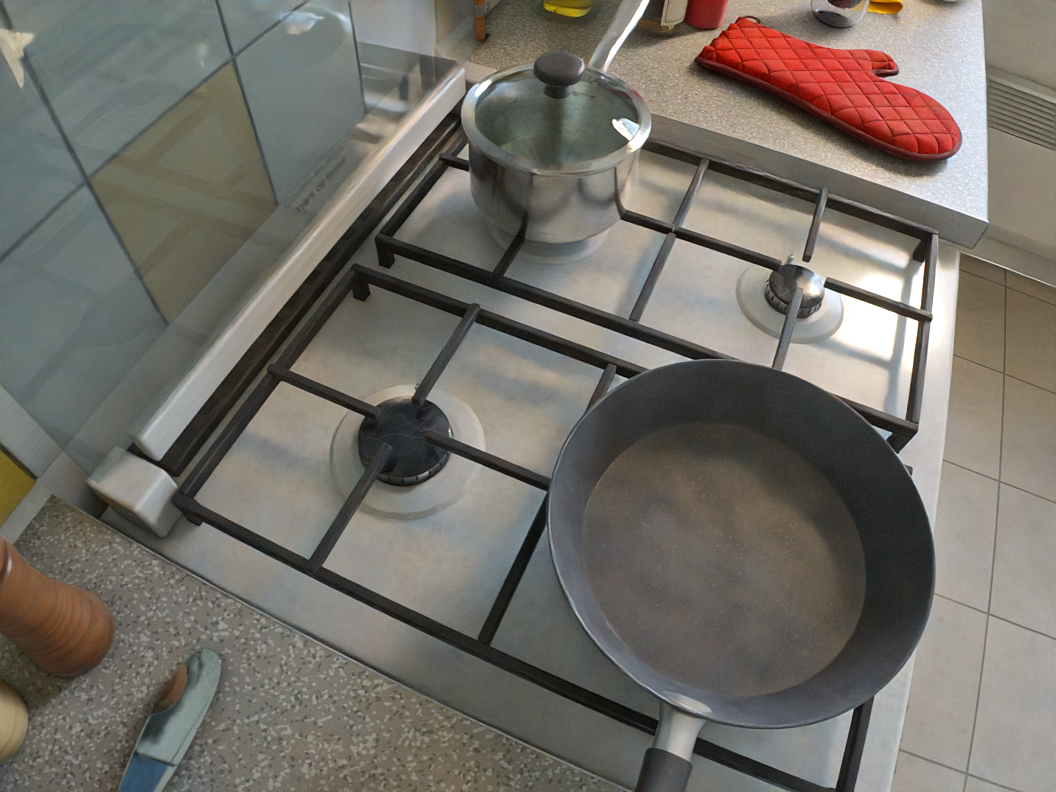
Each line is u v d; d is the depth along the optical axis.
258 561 0.489
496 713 0.437
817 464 0.490
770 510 0.473
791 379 0.481
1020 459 1.537
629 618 0.430
